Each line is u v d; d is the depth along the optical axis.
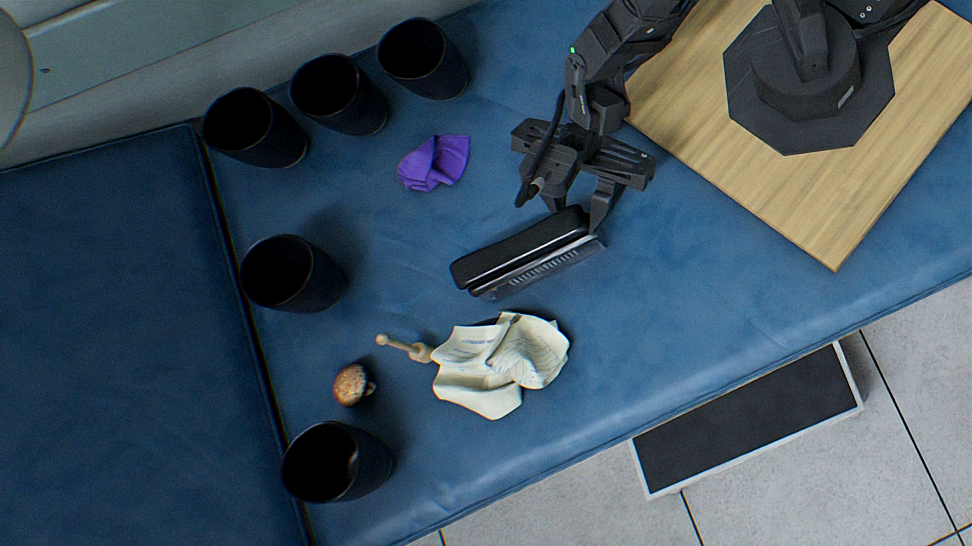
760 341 1.158
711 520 1.758
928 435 1.796
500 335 1.121
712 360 1.152
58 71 1.123
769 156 1.213
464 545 1.754
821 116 1.213
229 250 1.231
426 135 1.252
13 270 1.150
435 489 1.112
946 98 1.232
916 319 1.865
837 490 1.769
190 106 1.293
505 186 1.228
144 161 1.232
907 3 1.210
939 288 1.186
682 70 1.253
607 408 1.137
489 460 1.121
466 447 1.126
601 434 1.133
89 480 1.080
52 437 1.090
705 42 1.265
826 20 1.179
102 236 1.186
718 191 1.218
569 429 1.130
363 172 1.238
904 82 1.241
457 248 1.205
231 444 1.122
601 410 1.136
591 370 1.151
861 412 1.812
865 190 1.196
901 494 1.765
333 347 1.168
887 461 1.783
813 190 1.197
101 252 1.178
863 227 1.181
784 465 1.785
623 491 1.777
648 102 1.240
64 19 1.066
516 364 1.123
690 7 1.017
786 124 1.216
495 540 1.755
